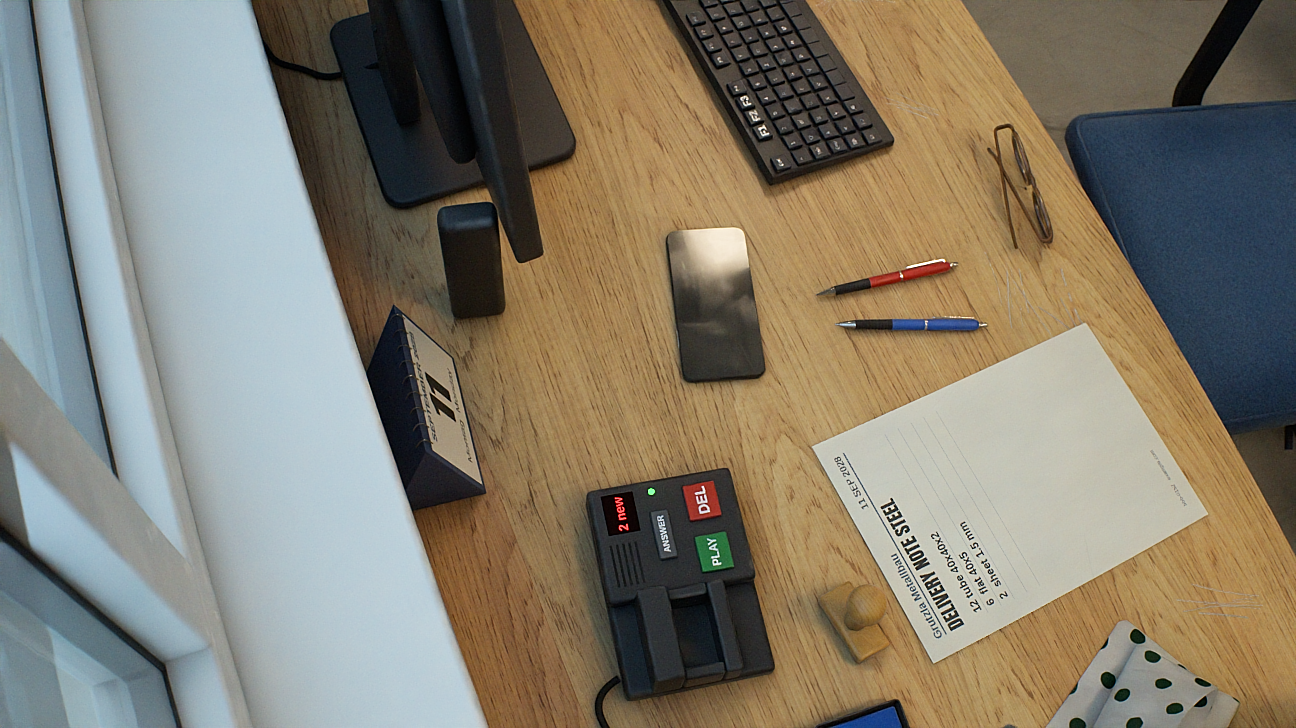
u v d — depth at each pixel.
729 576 1.017
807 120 1.234
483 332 1.136
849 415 1.122
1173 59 2.306
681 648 1.003
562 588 1.039
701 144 1.238
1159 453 1.122
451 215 1.005
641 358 1.134
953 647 1.034
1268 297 1.531
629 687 0.987
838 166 1.237
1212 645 1.047
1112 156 1.615
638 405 1.114
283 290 0.815
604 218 1.195
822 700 1.011
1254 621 1.058
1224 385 1.477
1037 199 1.192
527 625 1.023
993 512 1.089
